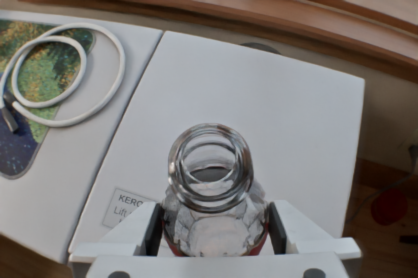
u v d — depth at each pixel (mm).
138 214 146
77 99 414
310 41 590
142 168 377
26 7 746
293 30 522
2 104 405
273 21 519
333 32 504
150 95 412
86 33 456
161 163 378
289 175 369
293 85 413
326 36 509
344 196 358
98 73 428
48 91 420
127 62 433
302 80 416
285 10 522
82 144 390
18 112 409
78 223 355
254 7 525
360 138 848
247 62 427
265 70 422
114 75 426
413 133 740
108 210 359
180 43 442
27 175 376
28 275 953
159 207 155
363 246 971
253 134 389
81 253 110
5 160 383
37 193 367
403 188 971
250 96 408
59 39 446
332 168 371
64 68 433
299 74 419
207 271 93
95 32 457
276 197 361
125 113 404
